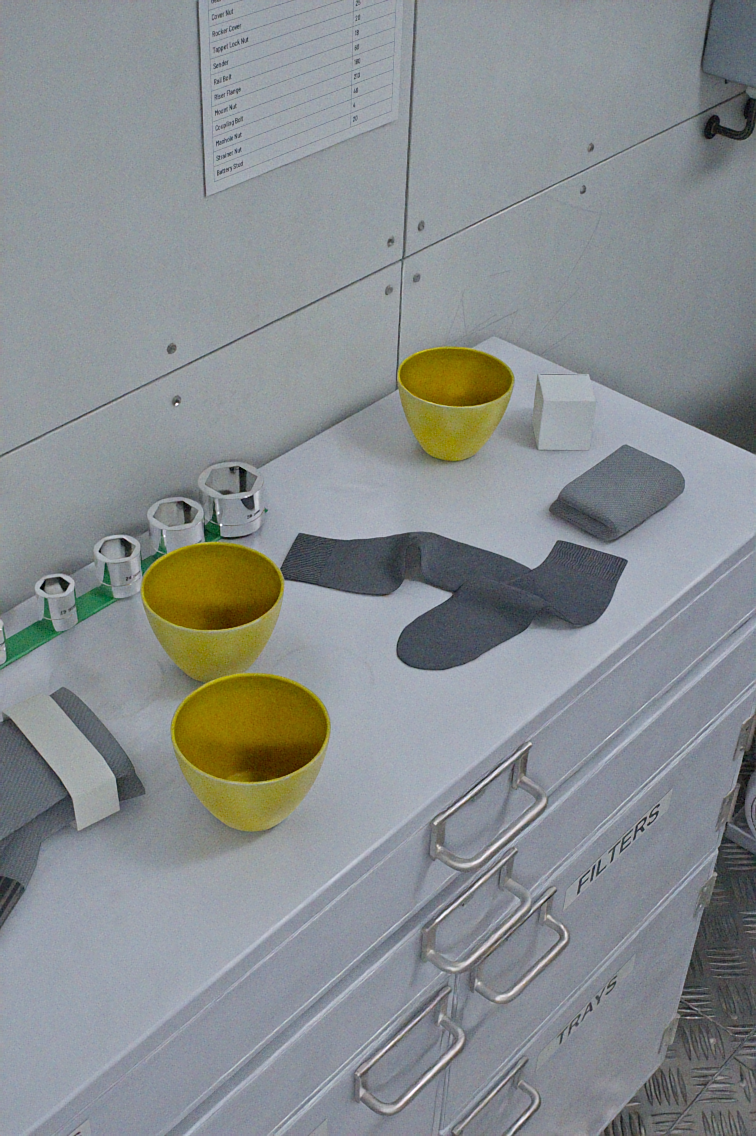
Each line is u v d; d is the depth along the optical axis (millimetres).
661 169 1634
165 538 1177
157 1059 891
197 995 890
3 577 1151
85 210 1051
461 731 1065
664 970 1667
